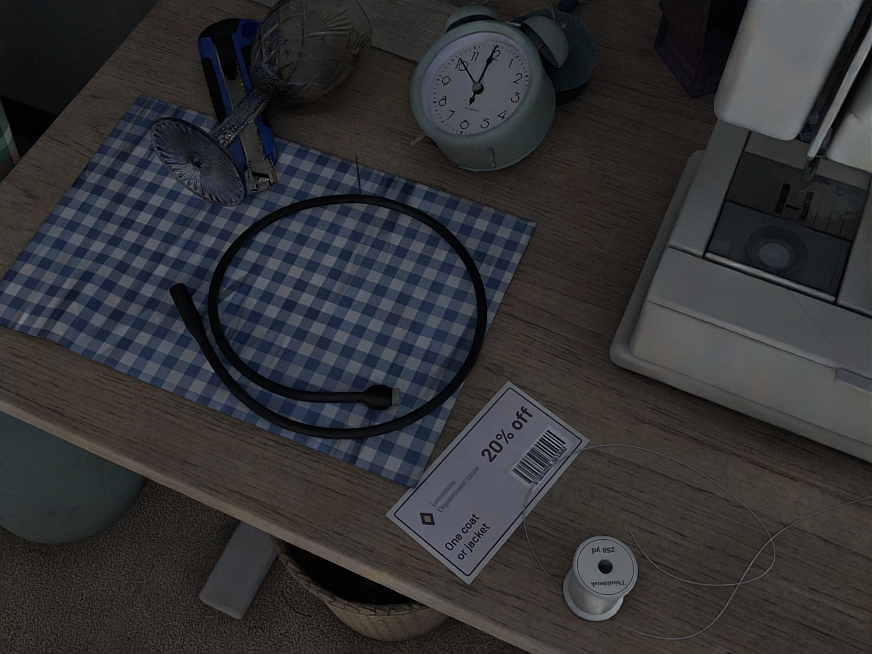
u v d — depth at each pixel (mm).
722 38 720
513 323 598
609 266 620
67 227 631
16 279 610
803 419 529
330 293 607
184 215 638
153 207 641
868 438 517
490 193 650
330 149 669
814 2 365
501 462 551
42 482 1112
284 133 676
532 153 667
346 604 993
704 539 529
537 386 576
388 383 575
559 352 588
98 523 1277
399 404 567
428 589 514
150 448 555
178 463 550
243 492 542
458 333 591
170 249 624
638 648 499
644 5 743
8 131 797
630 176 657
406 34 719
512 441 557
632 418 565
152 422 563
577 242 629
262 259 620
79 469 1144
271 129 657
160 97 693
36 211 641
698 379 541
